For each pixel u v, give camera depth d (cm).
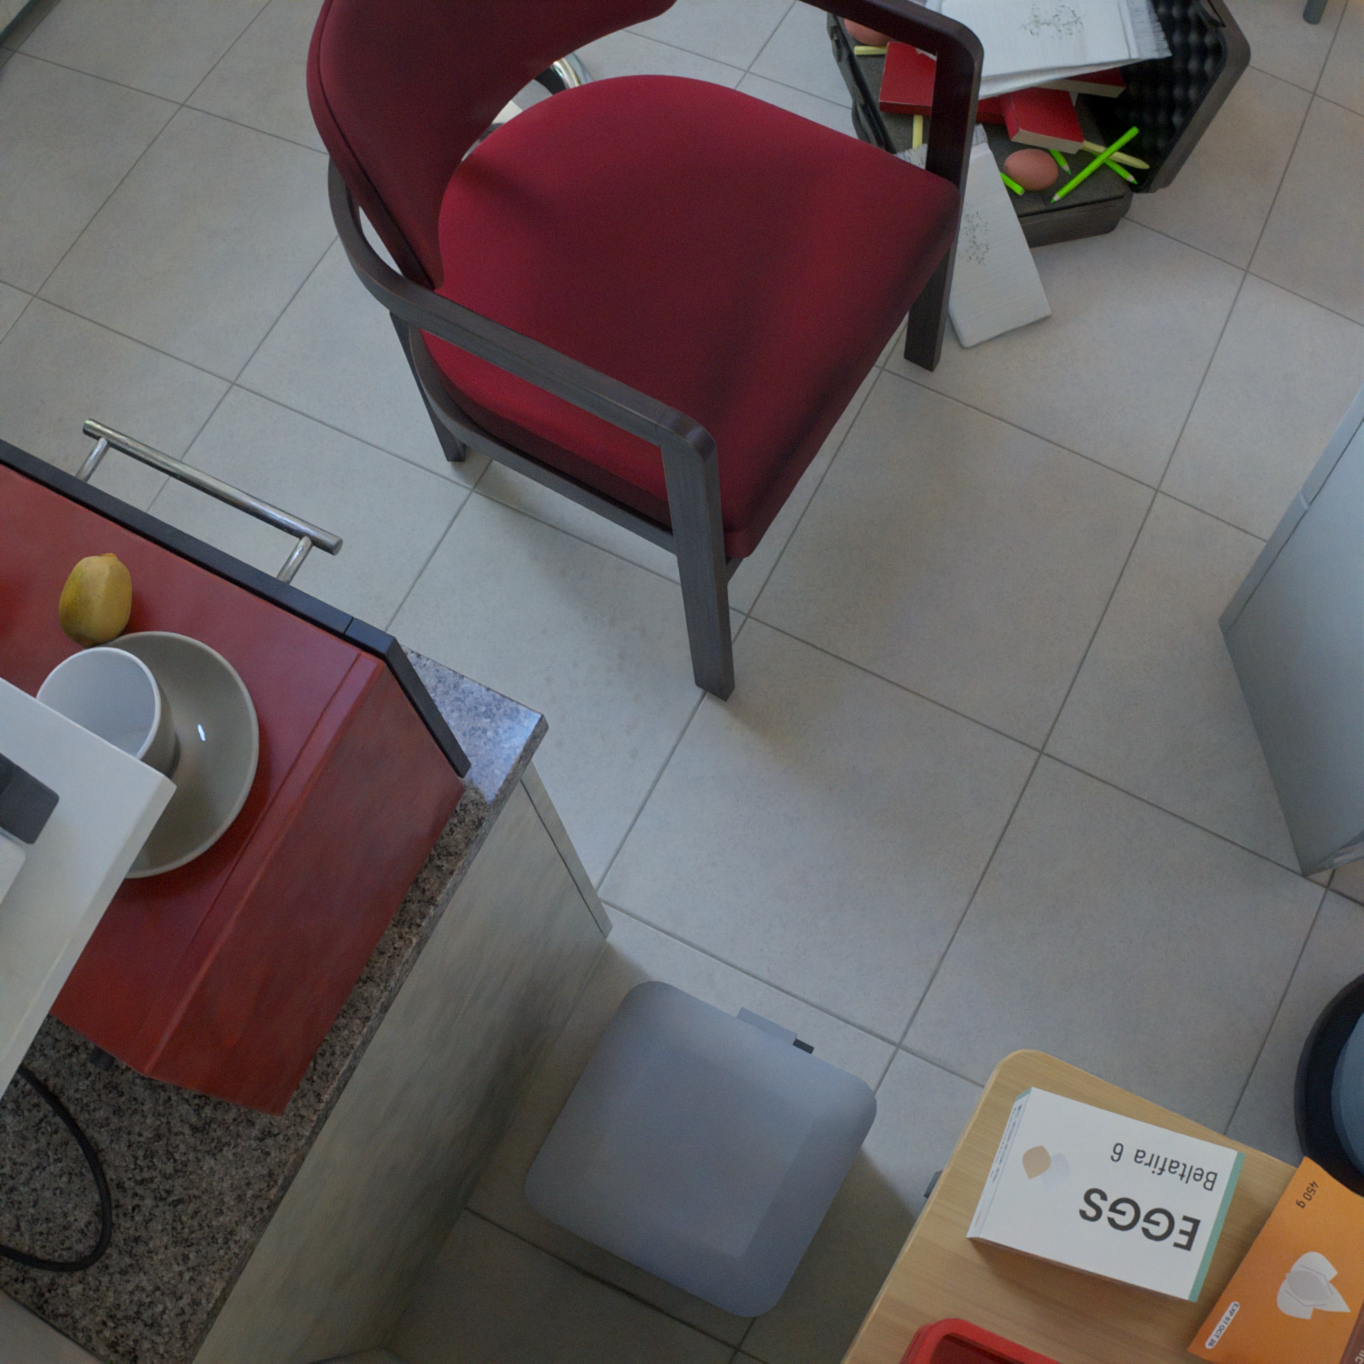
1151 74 207.4
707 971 188.8
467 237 171.8
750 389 162.9
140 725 91.3
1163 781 193.1
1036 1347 102.1
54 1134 113.2
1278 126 226.8
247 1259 111.4
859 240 168.6
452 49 155.2
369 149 137.4
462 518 211.2
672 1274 144.1
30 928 66.3
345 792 96.7
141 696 89.6
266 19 246.2
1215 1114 178.5
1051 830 192.0
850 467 210.3
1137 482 207.2
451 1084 148.3
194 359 223.0
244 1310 117.5
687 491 148.3
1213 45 191.7
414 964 119.1
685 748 198.5
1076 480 207.8
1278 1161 105.3
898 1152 179.9
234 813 89.0
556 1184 147.0
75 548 98.0
